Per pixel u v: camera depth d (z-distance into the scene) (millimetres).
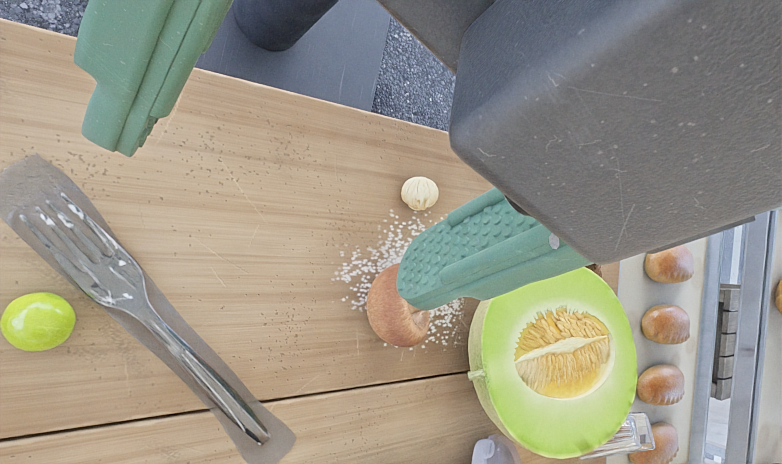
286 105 286
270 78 980
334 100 1068
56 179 224
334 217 311
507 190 52
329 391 325
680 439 1032
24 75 214
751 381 621
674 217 52
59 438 232
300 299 301
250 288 282
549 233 112
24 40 213
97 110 94
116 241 240
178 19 74
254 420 283
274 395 296
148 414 255
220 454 279
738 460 633
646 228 55
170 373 260
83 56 82
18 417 222
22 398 223
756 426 632
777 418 743
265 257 286
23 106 215
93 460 241
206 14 73
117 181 238
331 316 315
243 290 279
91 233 233
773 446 742
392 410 351
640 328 893
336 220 312
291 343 300
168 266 255
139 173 243
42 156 220
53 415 230
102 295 235
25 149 216
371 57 1115
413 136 343
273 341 293
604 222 55
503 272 127
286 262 294
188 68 84
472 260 129
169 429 261
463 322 387
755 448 636
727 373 1519
